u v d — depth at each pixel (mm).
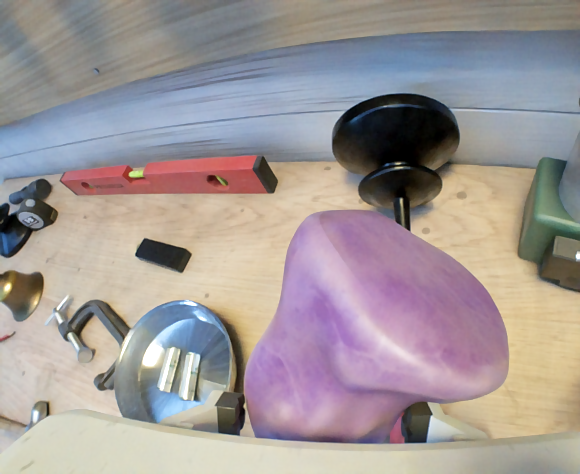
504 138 335
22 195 702
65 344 461
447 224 357
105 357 424
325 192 432
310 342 120
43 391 433
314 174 453
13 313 525
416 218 373
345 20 257
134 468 86
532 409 246
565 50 229
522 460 85
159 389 344
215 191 492
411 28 246
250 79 370
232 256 432
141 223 526
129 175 530
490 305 132
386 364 88
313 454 98
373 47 294
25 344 495
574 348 255
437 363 85
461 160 386
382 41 286
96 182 567
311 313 112
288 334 128
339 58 316
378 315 92
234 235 448
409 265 118
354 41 295
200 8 277
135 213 544
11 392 455
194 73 381
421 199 323
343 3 243
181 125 477
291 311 122
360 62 313
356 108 307
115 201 582
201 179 472
